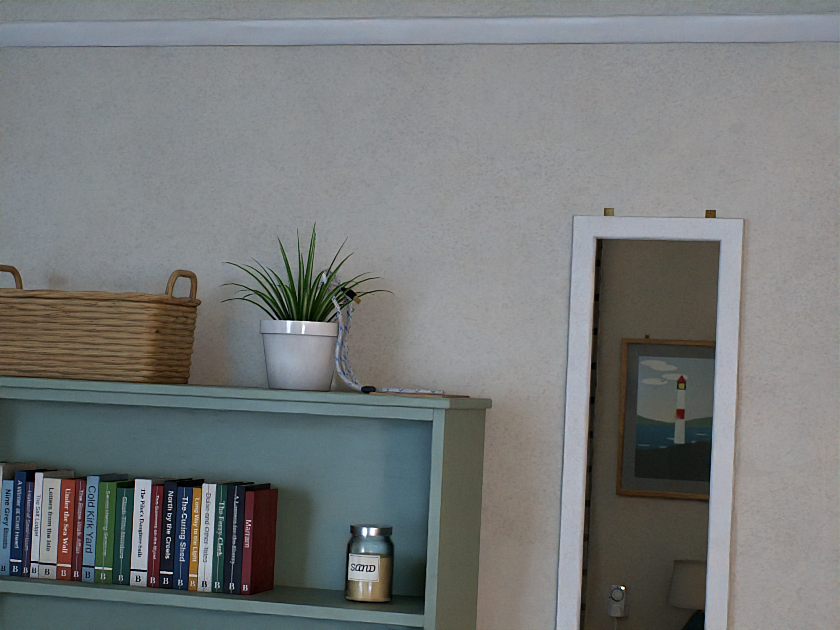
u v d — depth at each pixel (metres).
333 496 3.450
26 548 3.421
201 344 3.579
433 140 3.466
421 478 3.404
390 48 3.497
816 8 3.280
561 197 3.394
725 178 3.313
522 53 3.425
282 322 3.269
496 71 3.438
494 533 3.403
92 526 3.386
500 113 3.432
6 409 3.644
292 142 3.544
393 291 3.476
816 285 3.261
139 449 3.562
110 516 3.377
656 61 3.355
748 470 3.281
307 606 3.196
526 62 3.422
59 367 3.384
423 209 3.466
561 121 3.400
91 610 3.576
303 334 3.263
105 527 3.378
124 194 3.636
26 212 3.694
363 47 3.512
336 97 3.523
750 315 3.291
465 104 3.452
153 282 3.612
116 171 3.643
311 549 3.458
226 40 3.577
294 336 3.268
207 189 3.588
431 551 3.134
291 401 3.206
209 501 3.324
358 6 3.518
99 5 3.668
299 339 3.268
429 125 3.469
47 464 3.615
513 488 3.397
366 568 3.257
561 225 3.392
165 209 3.611
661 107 3.350
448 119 3.460
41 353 3.393
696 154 3.329
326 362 3.295
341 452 3.449
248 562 3.299
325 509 3.453
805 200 3.272
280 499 3.479
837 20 3.245
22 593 3.618
